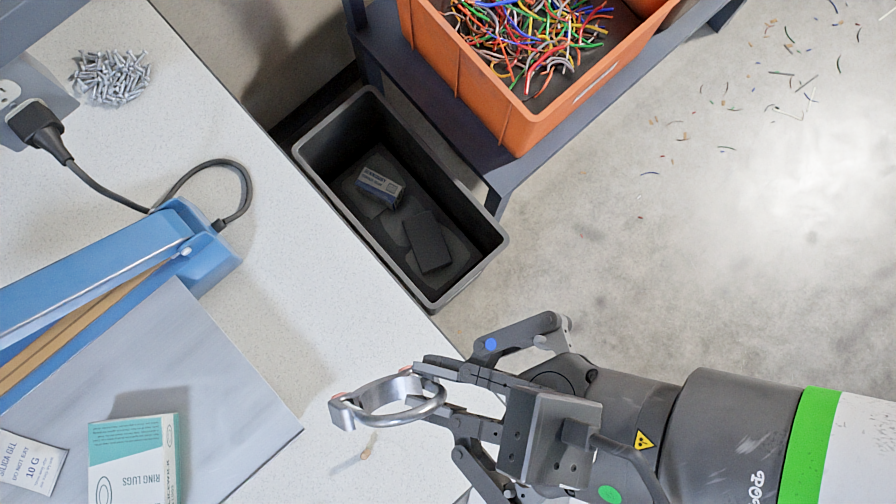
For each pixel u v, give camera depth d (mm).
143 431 674
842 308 1726
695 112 1795
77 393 719
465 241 1509
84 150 833
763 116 1794
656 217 1756
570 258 1740
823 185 1769
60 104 635
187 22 1158
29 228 820
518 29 1262
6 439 709
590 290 1729
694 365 1704
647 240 1747
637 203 1761
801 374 1702
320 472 782
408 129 1307
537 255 1741
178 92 844
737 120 1793
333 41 1559
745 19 1831
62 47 851
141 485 667
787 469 314
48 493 702
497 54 1277
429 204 1520
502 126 1277
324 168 1473
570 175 1770
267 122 1641
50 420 715
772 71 1811
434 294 1492
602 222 1753
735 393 348
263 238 819
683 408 348
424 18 1207
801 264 1741
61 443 712
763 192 1766
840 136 1788
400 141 1418
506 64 1280
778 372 1703
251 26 1294
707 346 1711
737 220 1756
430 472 783
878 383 1701
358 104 1340
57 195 825
